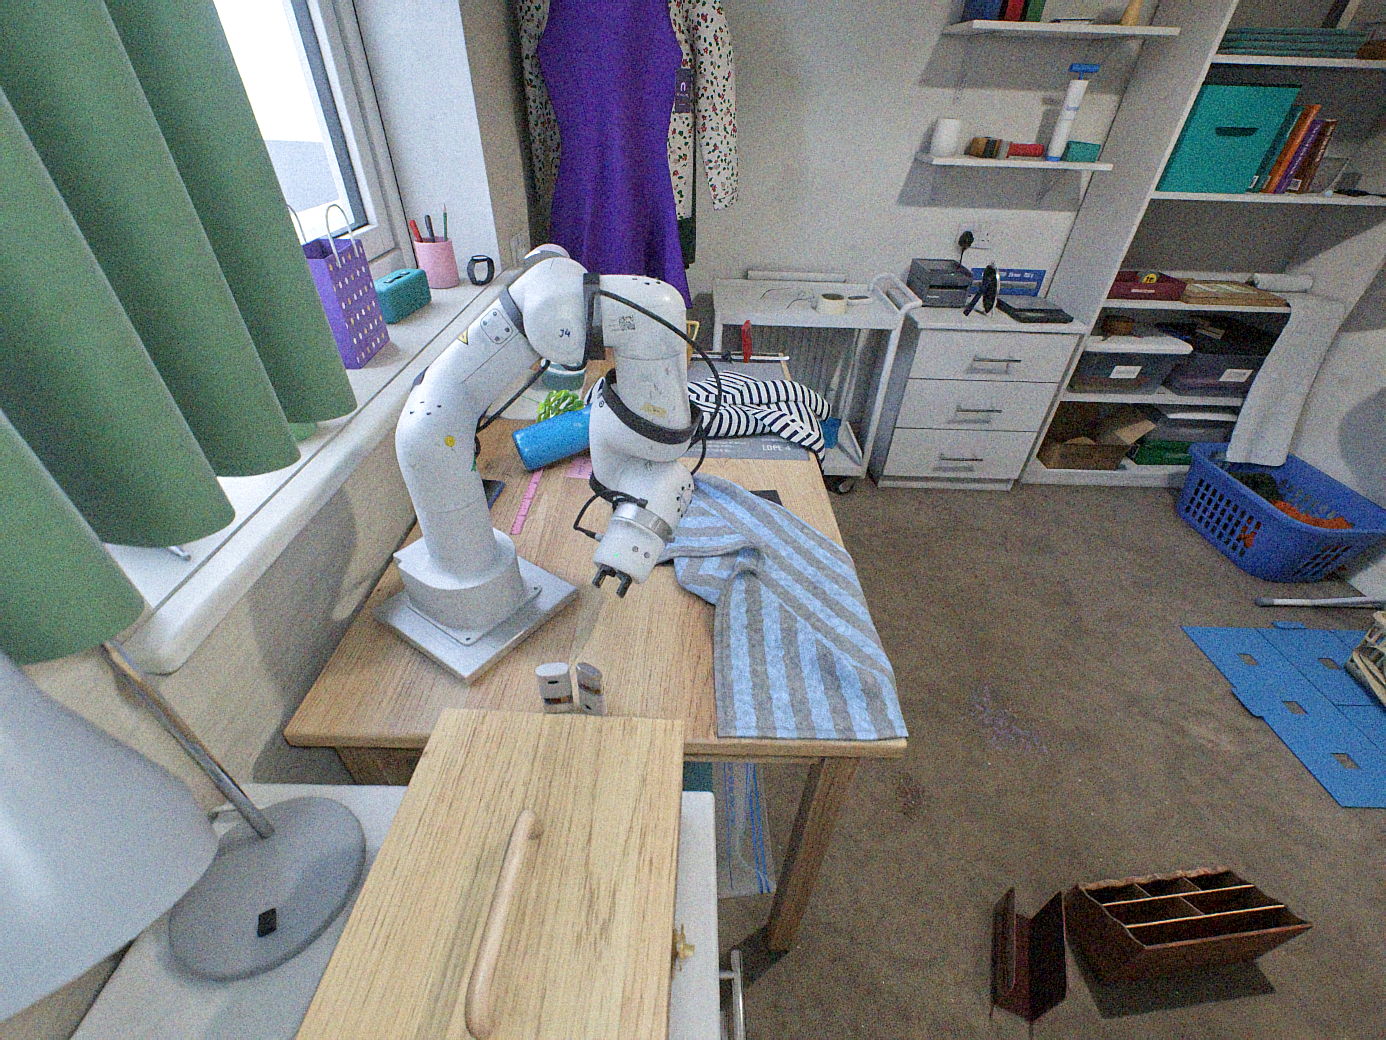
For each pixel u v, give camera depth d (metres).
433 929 0.374
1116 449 2.437
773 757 0.748
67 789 0.256
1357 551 1.936
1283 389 2.185
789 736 0.656
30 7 0.280
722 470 1.111
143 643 0.499
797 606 0.820
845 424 2.614
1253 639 1.824
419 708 0.675
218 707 0.609
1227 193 1.882
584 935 0.374
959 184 2.146
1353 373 2.079
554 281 0.569
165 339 0.373
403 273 1.181
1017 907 1.207
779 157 2.097
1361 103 1.977
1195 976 1.122
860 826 1.329
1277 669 1.730
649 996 0.350
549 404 1.178
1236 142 1.798
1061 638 1.809
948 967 1.121
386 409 0.858
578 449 1.087
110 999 0.466
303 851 0.539
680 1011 0.471
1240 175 1.852
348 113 1.188
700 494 1.027
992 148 1.938
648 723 0.498
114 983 0.474
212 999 0.468
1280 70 1.924
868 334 2.482
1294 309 2.068
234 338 0.392
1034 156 1.980
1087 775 1.447
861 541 2.166
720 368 1.507
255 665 0.660
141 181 0.330
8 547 0.267
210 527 0.380
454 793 0.445
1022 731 1.541
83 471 0.336
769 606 0.786
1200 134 1.782
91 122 0.309
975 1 1.748
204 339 0.380
